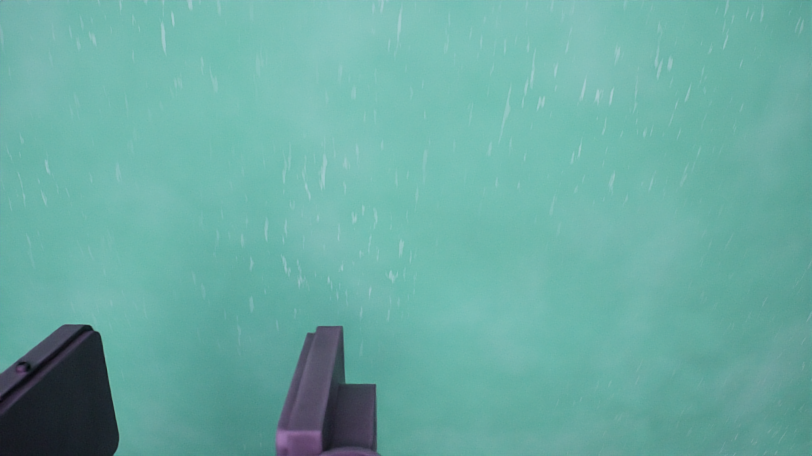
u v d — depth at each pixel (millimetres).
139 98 242
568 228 287
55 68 230
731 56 244
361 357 331
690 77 248
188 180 265
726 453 413
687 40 239
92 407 112
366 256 294
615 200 280
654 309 321
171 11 225
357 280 302
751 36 240
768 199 288
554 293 309
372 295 308
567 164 268
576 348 332
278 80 244
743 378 366
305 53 238
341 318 315
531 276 303
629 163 269
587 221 285
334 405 99
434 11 231
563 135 261
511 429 368
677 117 258
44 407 95
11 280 282
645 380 352
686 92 252
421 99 251
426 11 231
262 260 293
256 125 254
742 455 417
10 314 293
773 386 375
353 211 280
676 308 322
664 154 268
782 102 258
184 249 284
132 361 319
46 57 227
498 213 283
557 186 275
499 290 308
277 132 257
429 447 379
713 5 231
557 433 373
